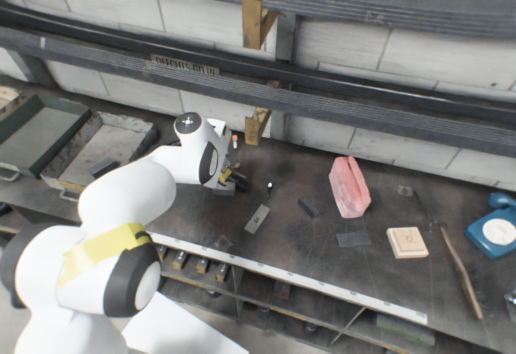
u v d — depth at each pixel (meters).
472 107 0.930
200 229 1.143
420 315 0.984
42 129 1.423
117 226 0.479
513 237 1.066
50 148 1.268
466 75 1.084
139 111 1.511
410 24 0.653
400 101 0.978
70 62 1.064
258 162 1.336
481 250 1.116
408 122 0.873
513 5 0.623
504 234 1.071
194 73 0.970
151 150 0.824
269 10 0.708
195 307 1.833
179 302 1.848
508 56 1.014
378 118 0.884
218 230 1.141
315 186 1.265
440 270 1.070
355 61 1.150
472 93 1.124
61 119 1.463
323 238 1.129
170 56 1.106
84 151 1.352
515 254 1.112
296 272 1.054
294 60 1.177
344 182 1.137
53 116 1.473
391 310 0.990
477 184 1.284
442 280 1.051
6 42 1.084
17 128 1.412
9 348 1.723
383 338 1.277
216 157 0.854
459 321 0.979
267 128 1.520
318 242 1.119
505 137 0.835
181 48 1.079
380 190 1.259
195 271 1.421
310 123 1.421
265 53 1.226
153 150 0.824
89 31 1.133
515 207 1.104
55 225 0.507
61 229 0.493
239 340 1.736
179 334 1.037
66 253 0.454
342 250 1.104
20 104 1.460
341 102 0.898
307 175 1.298
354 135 1.404
